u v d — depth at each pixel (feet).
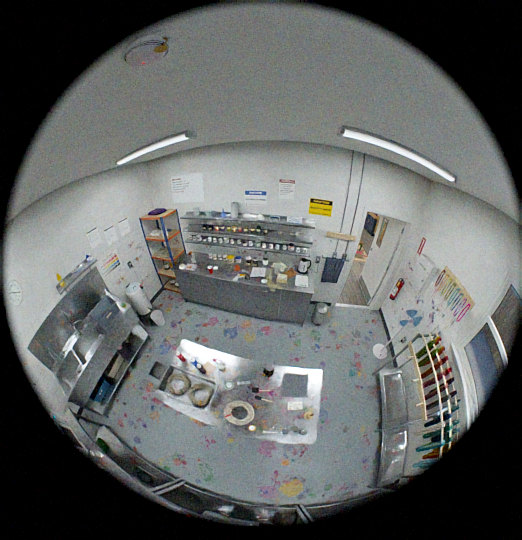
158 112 1.476
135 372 5.486
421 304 5.320
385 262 8.467
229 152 6.447
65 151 0.739
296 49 0.464
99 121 0.780
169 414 4.220
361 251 15.922
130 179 6.399
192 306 10.019
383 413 3.582
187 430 3.785
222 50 0.464
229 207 8.049
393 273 7.859
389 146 2.380
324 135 3.817
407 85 0.384
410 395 3.623
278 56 0.596
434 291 4.529
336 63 0.548
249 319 9.447
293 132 4.029
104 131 1.153
